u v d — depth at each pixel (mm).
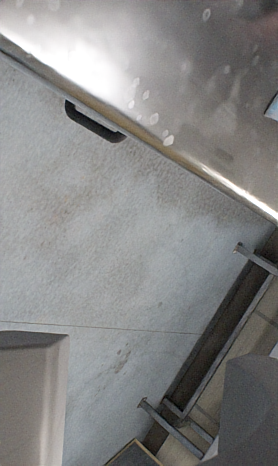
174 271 2461
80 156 1671
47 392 92
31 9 201
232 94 323
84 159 1690
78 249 1889
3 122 1409
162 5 248
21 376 84
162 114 286
